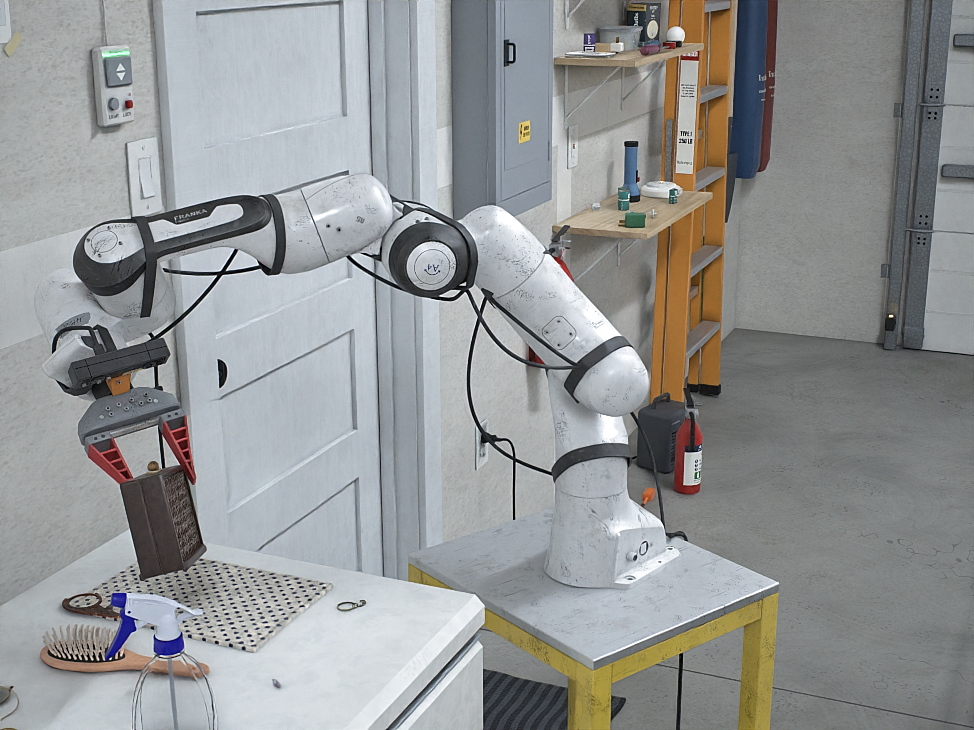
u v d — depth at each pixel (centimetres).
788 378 566.2
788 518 428.6
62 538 217.0
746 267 630.6
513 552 222.2
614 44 399.1
